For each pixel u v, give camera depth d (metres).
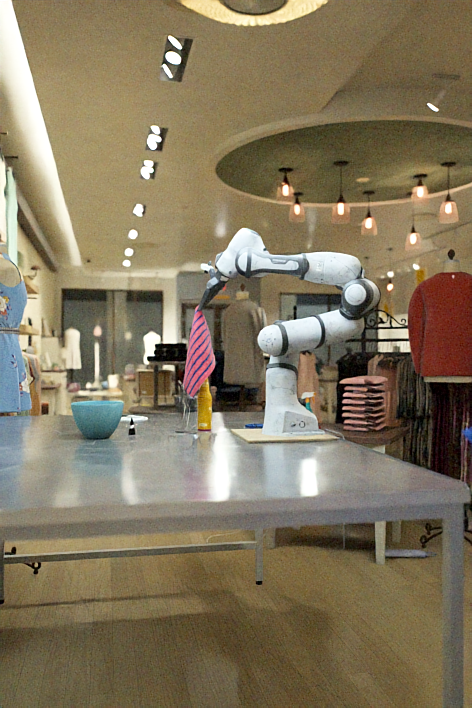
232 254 2.262
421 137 5.362
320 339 2.140
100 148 5.737
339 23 3.577
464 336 3.748
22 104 5.358
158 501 1.244
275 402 2.202
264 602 2.955
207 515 1.253
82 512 1.204
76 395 13.943
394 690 2.179
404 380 4.374
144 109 4.828
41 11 3.452
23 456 1.799
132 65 4.095
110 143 5.602
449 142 5.488
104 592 3.080
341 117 4.844
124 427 2.522
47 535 1.201
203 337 2.362
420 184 6.500
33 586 3.160
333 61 4.040
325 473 1.539
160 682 2.232
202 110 4.848
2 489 1.356
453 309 3.764
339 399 4.683
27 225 8.798
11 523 1.179
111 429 2.184
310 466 1.636
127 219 8.734
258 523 1.282
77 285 14.823
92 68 4.138
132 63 4.067
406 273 15.535
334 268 2.107
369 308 2.094
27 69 4.702
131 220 8.799
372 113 4.800
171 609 2.874
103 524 1.222
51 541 3.924
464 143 5.514
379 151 5.730
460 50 4.203
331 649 2.482
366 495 1.318
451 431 3.860
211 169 6.183
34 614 2.818
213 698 2.128
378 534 3.485
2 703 2.098
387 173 6.423
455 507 1.368
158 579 3.258
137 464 1.667
